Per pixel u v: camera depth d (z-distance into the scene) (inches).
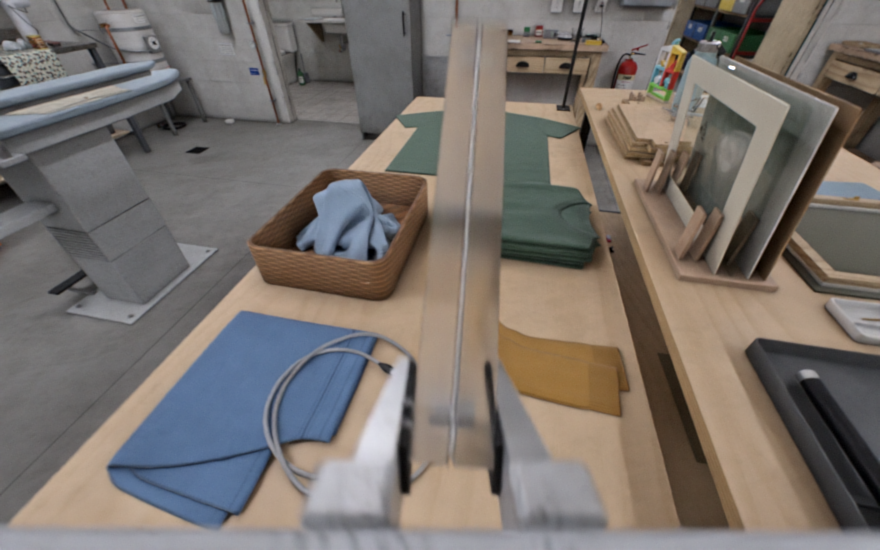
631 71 113.14
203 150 134.19
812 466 14.86
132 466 17.74
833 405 16.07
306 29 202.22
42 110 52.05
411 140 52.86
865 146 112.69
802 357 19.18
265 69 144.72
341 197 29.16
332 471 2.52
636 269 61.28
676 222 28.94
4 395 56.28
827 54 105.55
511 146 50.89
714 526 32.89
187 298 72.90
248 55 142.59
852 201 30.60
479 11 117.10
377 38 116.57
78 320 68.41
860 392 17.69
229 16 134.77
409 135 55.03
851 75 94.80
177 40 144.92
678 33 217.86
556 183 42.32
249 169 120.75
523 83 127.77
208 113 163.43
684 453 37.88
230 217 97.04
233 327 24.40
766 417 16.85
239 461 18.06
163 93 68.91
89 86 48.08
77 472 18.01
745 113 20.67
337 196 29.13
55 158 53.89
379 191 37.17
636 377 22.07
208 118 163.53
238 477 17.46
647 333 50.45
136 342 64.25
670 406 41.98
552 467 2.53
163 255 73.39
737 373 18.69
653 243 27.65
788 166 19.97
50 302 72.20
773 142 18.32
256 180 114.31
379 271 25.35
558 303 27.02
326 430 19.03
